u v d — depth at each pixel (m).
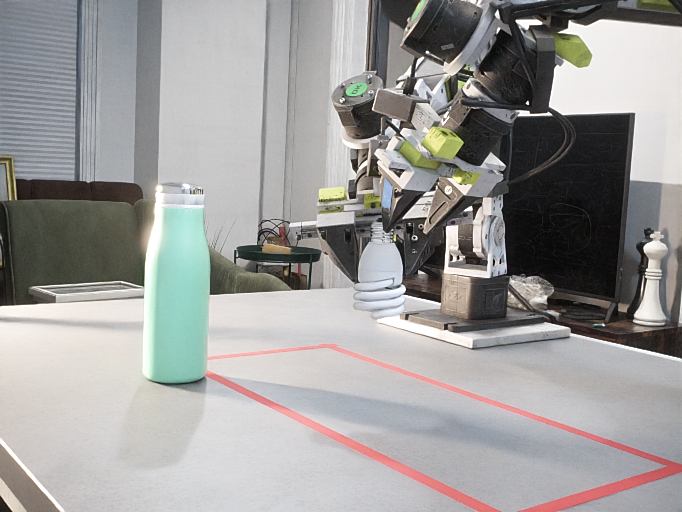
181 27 4.275
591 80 3.290
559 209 3.135
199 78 4.367
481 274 1.279
